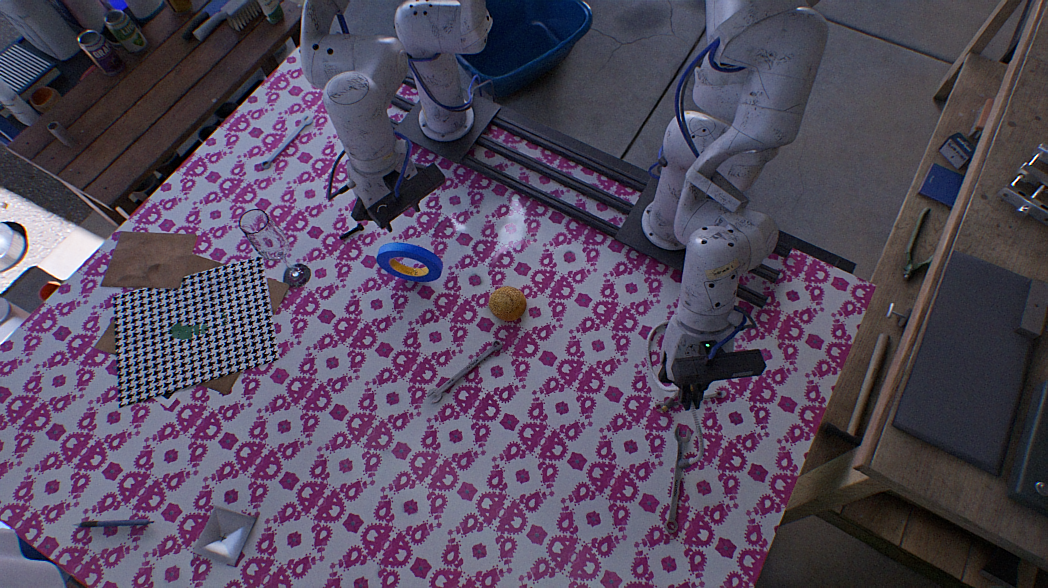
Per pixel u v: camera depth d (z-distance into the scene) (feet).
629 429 3.977
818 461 5.432
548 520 3.761
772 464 3.871
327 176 4.830
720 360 2.943
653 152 7.740
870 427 3.408
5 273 7.234
